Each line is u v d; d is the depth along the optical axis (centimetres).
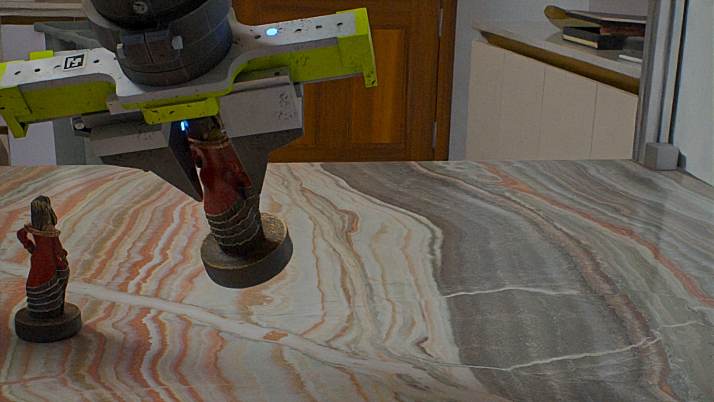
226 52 44.4
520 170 143.0
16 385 70.9
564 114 219.1
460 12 426.3
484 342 81.0
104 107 46.8
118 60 44.0
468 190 130.6
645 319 87.1
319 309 87.2
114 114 47.0
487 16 389.0
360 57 45.0
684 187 135.7
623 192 132.0
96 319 83.4
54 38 258.1
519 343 81.0
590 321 86.2
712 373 76.4
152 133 46.7
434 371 75.3
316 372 74.5
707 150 138.7
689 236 112.7
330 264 99.3
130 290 90.4
